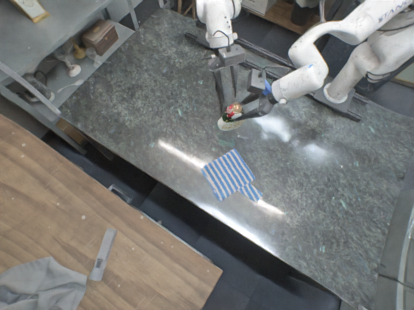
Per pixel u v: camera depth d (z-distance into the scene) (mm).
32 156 972
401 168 1126
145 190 1826
